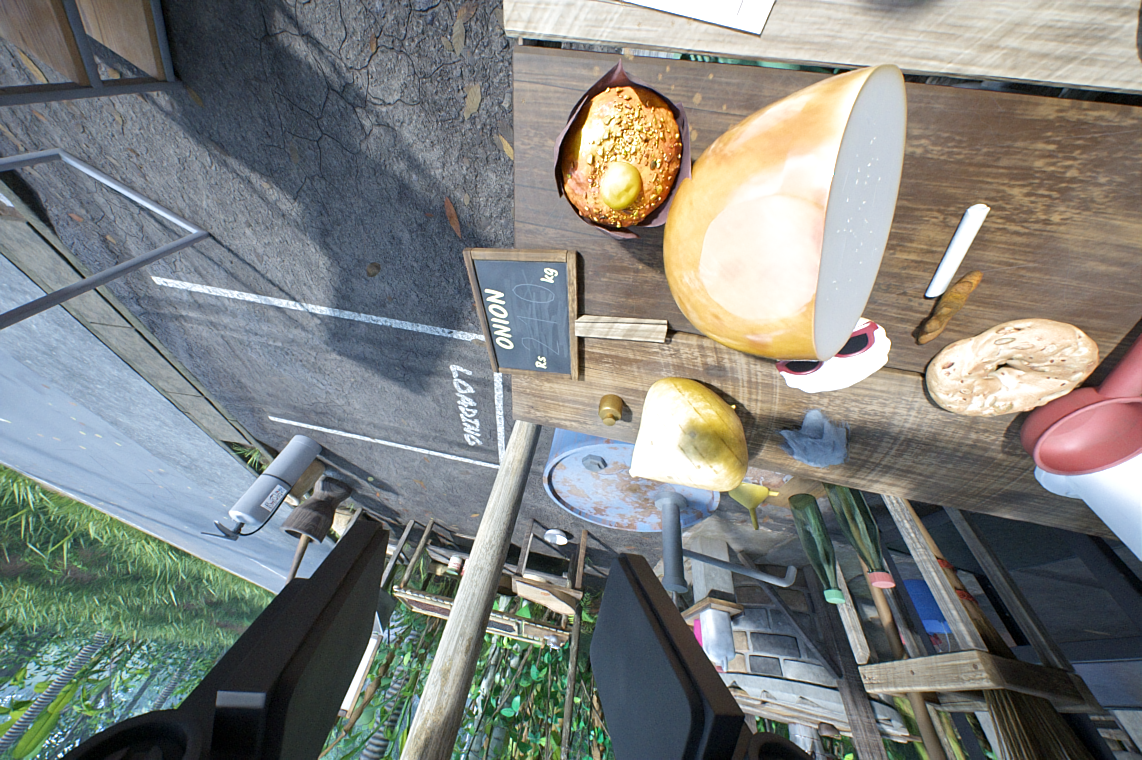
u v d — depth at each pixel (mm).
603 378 393
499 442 2051
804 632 2076
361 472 2787
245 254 1418
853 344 292
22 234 1510
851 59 188
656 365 365
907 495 431
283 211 1241
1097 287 238
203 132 1097
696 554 610
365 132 1003
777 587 2372
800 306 160
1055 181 205
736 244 169
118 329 1889
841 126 131
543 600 2663
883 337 284
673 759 52
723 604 2036
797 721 2352
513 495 836
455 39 820
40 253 1575
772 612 2281
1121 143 190
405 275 1333
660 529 768
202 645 15361
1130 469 302
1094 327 256
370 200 1147
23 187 1390
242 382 2153
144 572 8785
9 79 1101
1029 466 361
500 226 1121
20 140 1250
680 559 594
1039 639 553
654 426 318
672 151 190
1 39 1022
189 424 2617
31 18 744
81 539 7104
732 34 190
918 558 639
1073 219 216
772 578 590
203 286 1604
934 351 294
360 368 1809
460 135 961
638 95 180
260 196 1217
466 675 605
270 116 1024
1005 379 284
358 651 71
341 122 997
